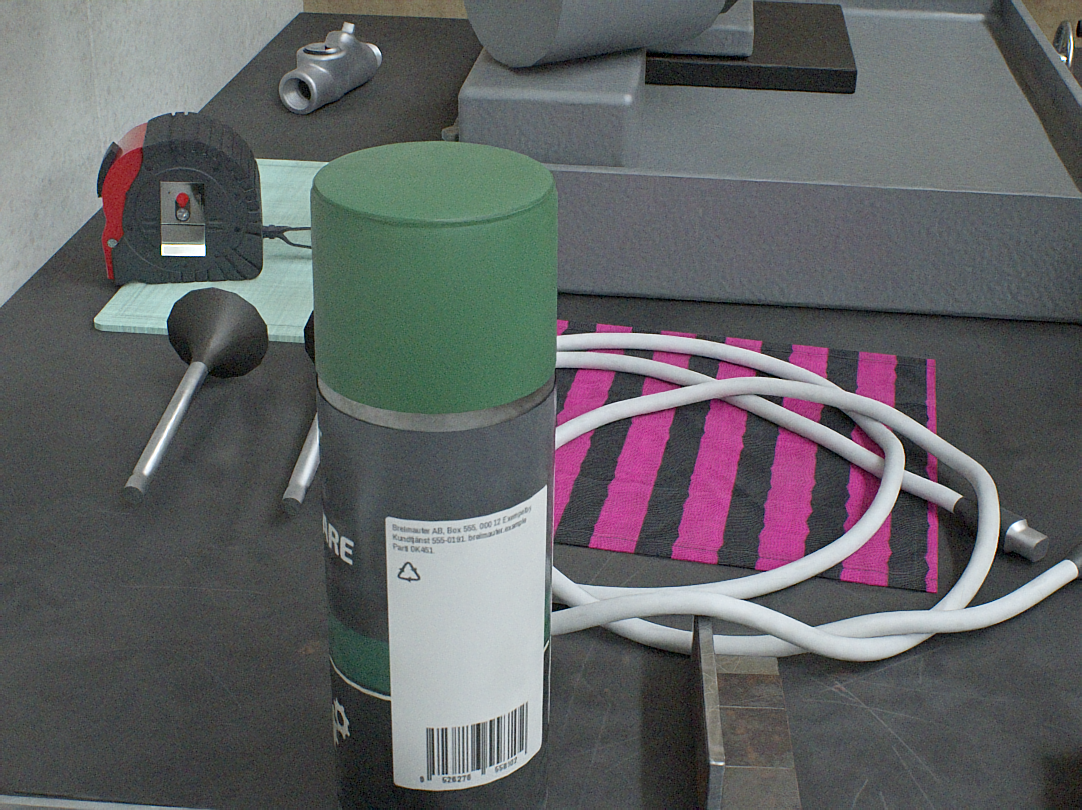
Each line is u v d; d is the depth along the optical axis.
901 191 0.812
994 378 0.778
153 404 0.739
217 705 0.544
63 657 0.566
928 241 0.822
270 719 0.537
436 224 0.390
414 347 0.403
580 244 0.842
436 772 0.461
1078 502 0.674
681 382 0.758
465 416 0.414
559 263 0.848
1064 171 0.916
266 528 0.645
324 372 0.424
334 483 0.435
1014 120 1.002
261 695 0.549
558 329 0.818
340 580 0.448
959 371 0.785
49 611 0.591
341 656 0.461
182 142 0.824
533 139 0.835
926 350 0.805
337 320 0.411
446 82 1.215
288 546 0.633
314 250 0.414
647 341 0.792
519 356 0.414
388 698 0.453
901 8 1.235
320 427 0.437
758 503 0.667
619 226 0.836
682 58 1.050
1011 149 0.950
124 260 0.845
